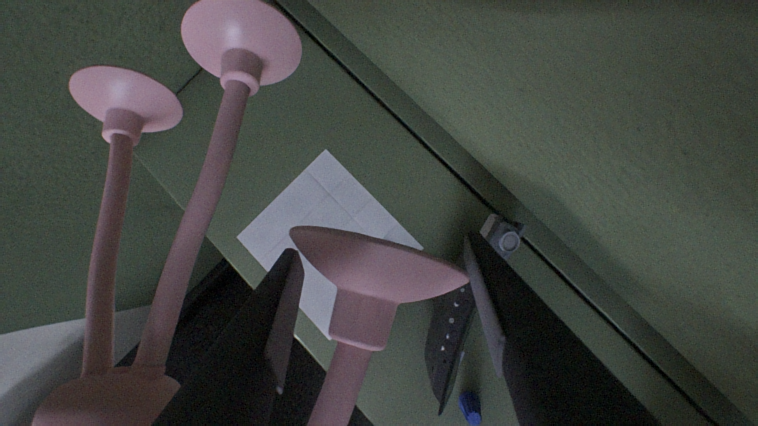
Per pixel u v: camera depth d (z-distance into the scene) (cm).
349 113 48.1
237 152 49.3
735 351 30.9
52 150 44.6
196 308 118.2
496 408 43.2
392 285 10.1
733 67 13.6
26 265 55.3
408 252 9.3
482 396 43.5
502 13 21.4
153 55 45.2
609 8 15.8
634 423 6.6
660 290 33.3
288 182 48.2
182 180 49.7
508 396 43.2
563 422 6.8
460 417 43.5
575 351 8.0
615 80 18.6
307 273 46.8
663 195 22.6
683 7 13.4
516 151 34.7
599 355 42.6
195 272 104.2
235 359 8.8
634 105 18.9
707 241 22.6
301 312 46.5
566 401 7.1
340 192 47.3
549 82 22.9
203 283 111.3
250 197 48.5
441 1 25.3
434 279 10.1
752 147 15.5
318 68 49.1
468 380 43.8
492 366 43.7
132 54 43.1
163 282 14.9
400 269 9.6
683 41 14.3
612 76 18.5
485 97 31.2
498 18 22.0
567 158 28.3
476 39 25.6
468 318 35.0
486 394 43.5
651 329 42.4
